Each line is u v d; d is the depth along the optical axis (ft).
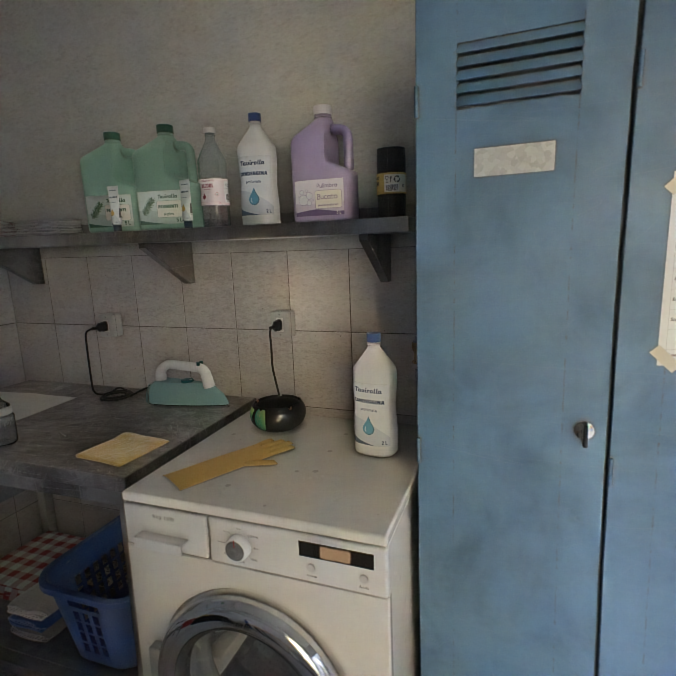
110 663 4.707
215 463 3.910
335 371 5.145
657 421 2.707
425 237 2.944
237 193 5.144
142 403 5.490
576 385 2.811
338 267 4.916
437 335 3.031
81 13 5.375
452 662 3.429
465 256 2.886
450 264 2.923
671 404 2.669
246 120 4.956
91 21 5.351
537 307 2.804
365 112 4.540
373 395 3.864
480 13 2.631
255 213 4.536
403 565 3.341
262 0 4.675
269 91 4.817
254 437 4.474
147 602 3.714
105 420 4.993
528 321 2.835
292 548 3.145
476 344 2.960
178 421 4.873
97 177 4.973
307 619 3.226
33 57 5.701
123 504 3.922
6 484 4.404
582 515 2.938
